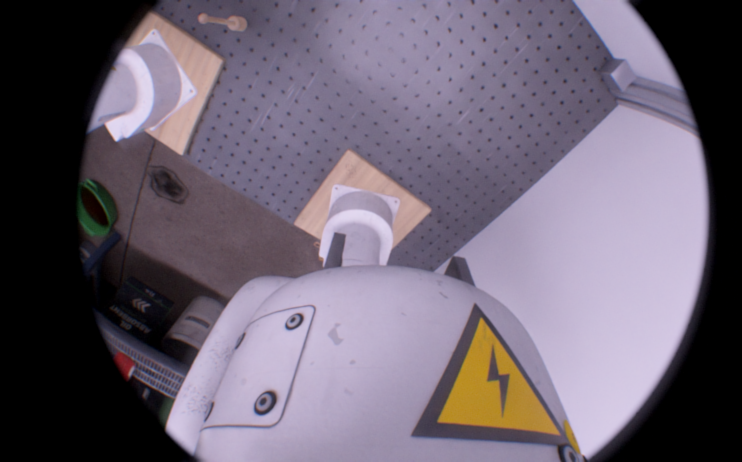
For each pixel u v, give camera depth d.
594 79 0.424
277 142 0.476
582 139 0.478
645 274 0.281
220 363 0.218
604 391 0.250
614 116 0.440
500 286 0.457
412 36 0.396
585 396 0.263
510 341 0.051
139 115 0.357
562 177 0.474
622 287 0.297
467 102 0.447
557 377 0.301
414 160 0.497
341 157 0.493
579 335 0.309
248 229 1.482
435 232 0.581
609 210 0.365
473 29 0.394
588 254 0.358
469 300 0.056
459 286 0.060
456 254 0.605
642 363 0.234
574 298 0.341
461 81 0.430
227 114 0.448
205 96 0.418
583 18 0.375
